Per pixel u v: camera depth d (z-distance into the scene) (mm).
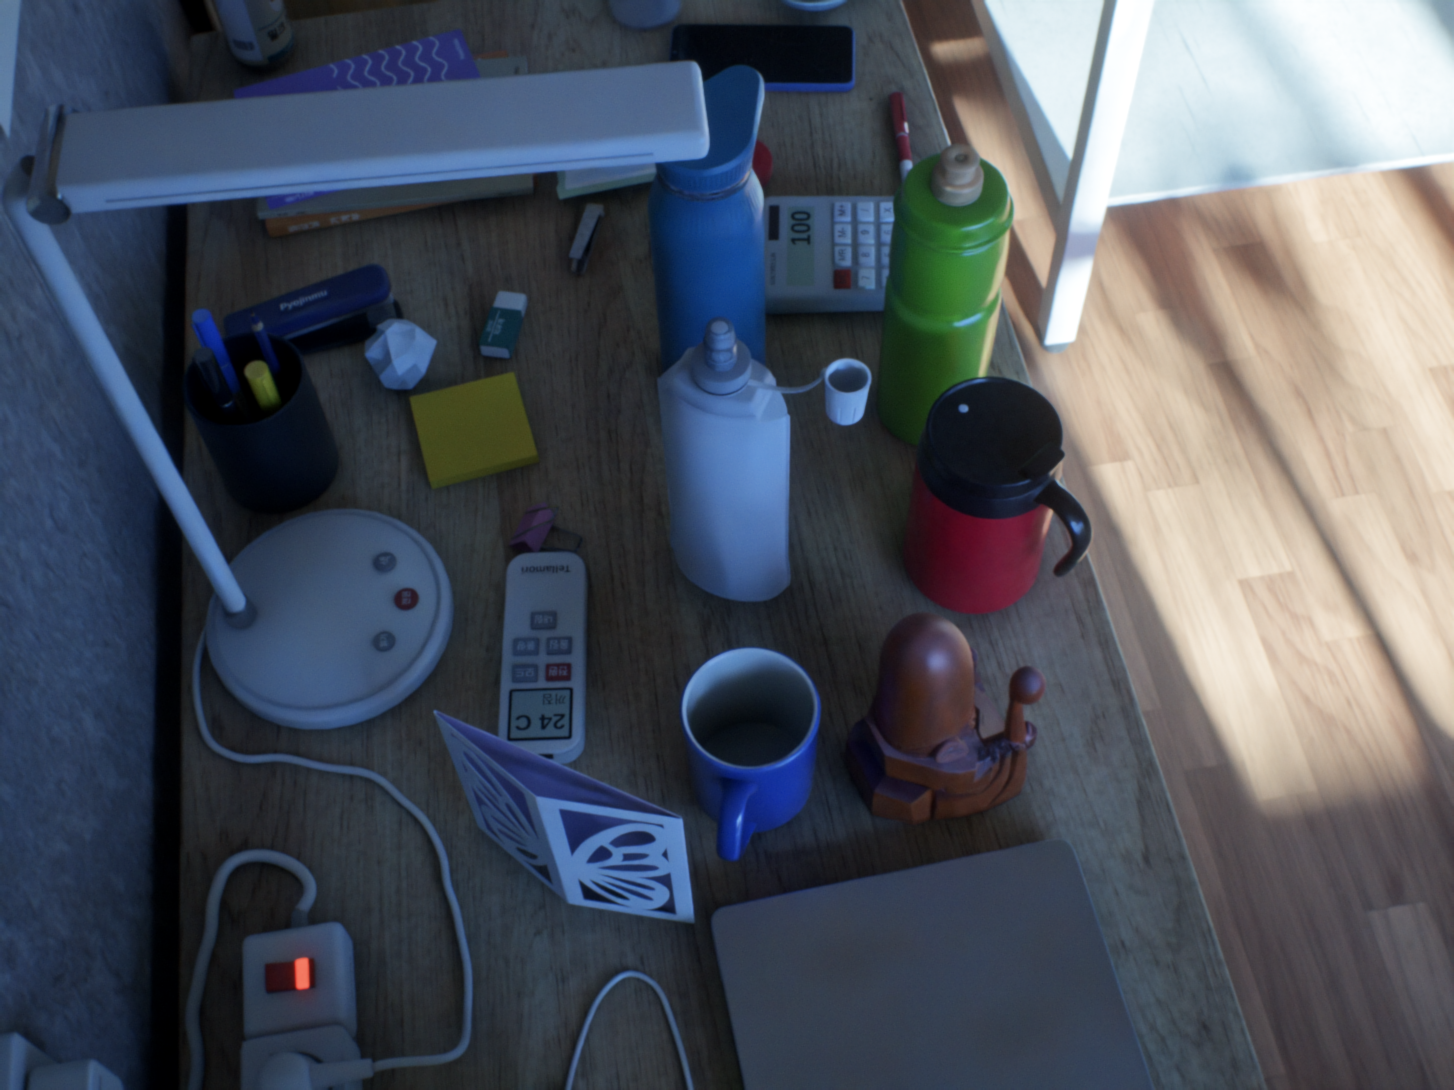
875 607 1081
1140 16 1663
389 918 977
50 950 824
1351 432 2038
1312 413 2055
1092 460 2026
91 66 1151
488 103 737
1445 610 1901
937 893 957
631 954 962
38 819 836
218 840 1006
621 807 867
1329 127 1997
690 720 966
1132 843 990
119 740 987
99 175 718
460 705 1051
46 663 883
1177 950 954
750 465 950
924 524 1017
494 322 1202
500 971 958
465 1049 916
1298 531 1963
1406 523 1965
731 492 972
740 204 1007
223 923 978
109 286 1114
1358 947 1693
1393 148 1976
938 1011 921
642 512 1125
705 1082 921
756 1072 906
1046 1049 908
